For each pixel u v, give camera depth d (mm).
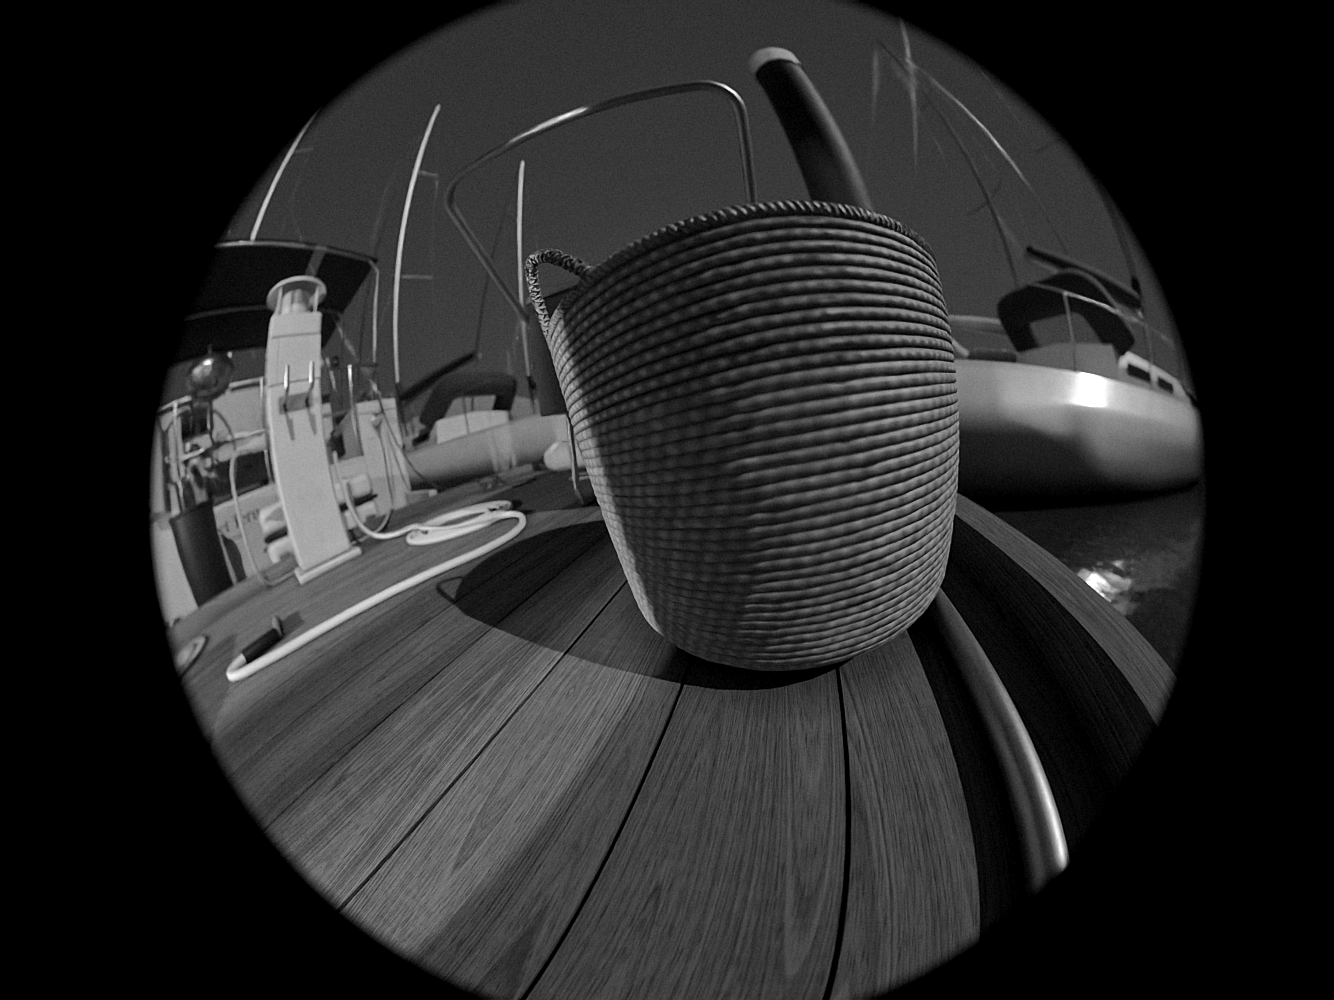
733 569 205
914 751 143
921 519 182
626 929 61
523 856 103
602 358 199
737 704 239
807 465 168
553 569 563
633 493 230
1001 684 133
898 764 139
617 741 212
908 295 138
